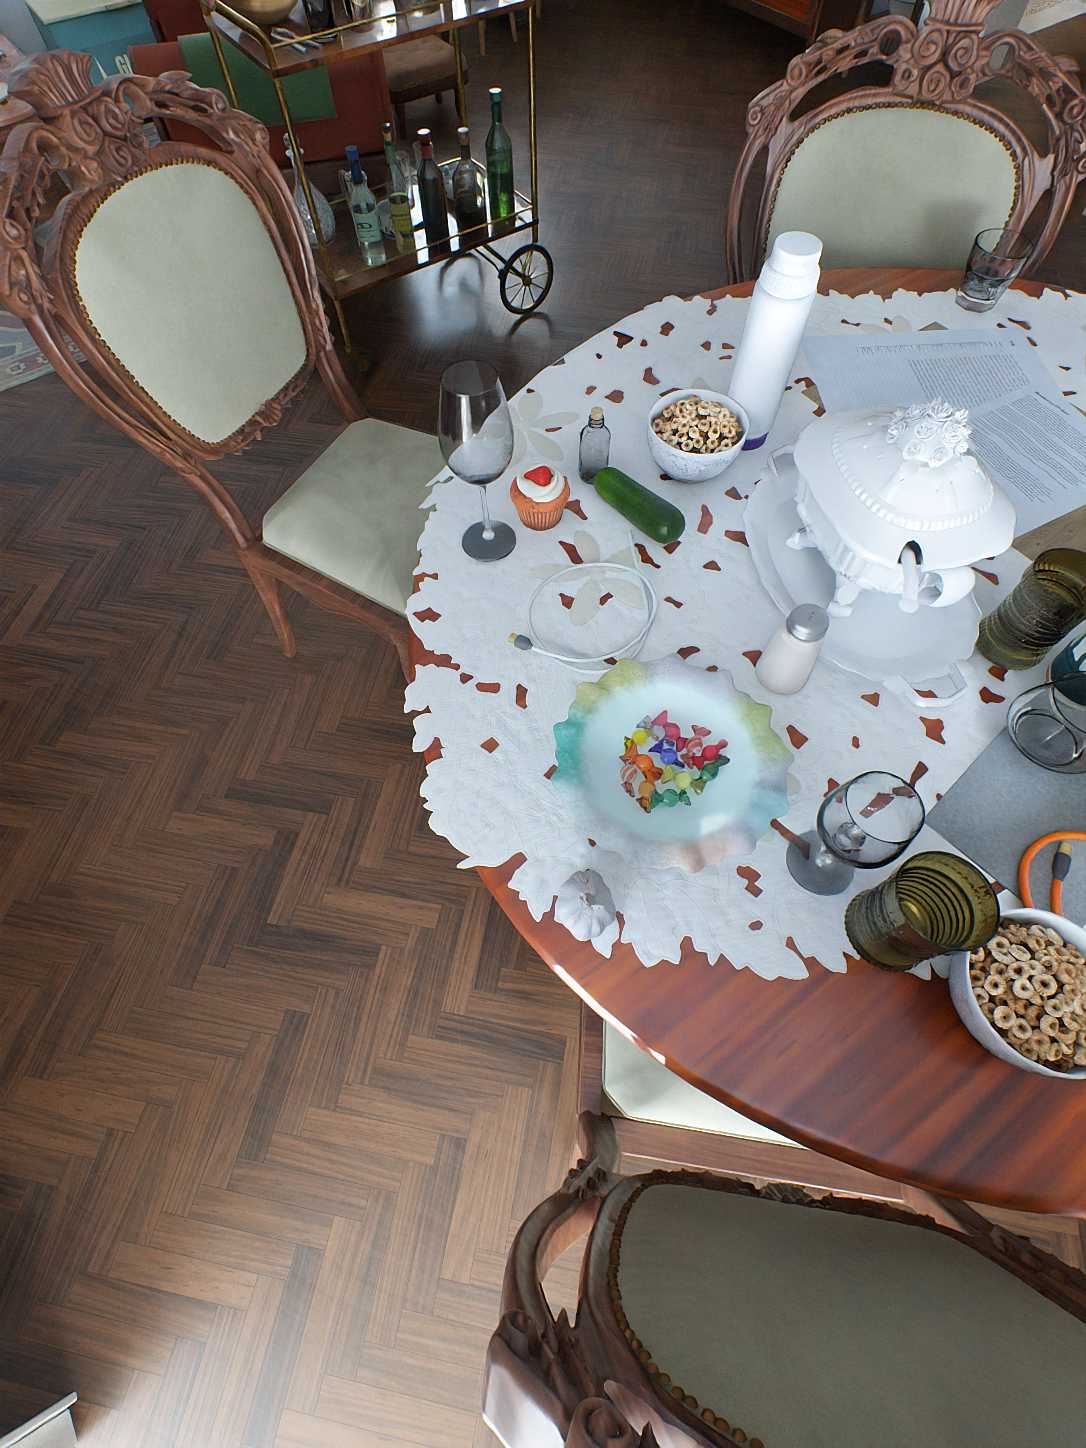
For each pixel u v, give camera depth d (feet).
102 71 9.820
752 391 2.845
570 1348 1.274
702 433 2.841
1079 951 1.905
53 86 2.982
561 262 8.460
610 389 3.332
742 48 11.447
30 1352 3.609
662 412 2.983
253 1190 3.935
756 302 2.590
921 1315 1.602
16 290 2.973
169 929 4.648
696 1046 1.950
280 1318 3.660
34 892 4.784
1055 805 2.265
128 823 5.019
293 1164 3.992
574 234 8.763
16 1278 3.758
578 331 7.782
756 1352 1.402
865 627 2.612
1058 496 2.940
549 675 2.551
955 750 2.379
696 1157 2.740
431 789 2.339
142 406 3.610
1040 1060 1.759
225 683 5.587
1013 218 3.708
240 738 5.342
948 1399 1.345
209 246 3.650
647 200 9.139
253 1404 3.499
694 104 10.479
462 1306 3.673
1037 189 3.590
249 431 4.180
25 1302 3.708
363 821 4.999
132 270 3.375
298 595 6.014
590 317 7.907
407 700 2.508
